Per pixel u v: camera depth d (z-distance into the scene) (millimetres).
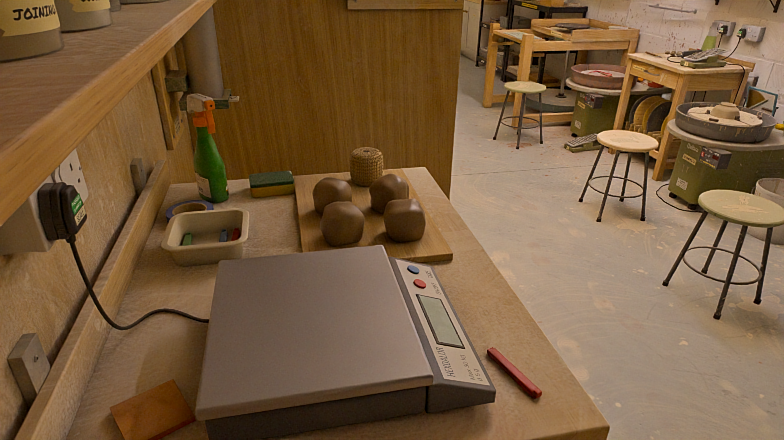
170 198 1115
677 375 1885
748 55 3356
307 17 1574
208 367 566
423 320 681
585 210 3080
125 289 806
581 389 646
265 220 1032
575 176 3546
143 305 782
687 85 3197
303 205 1061
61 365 586
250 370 563
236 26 1543
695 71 3159
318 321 638
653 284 2402
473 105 5133
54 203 530
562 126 4560
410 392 572
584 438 596
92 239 776
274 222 1025
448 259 907
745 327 2134
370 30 1631
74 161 627
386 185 1003
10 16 307
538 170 3633
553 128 4504
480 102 5239
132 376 653
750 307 2256
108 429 581
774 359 1968
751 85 3350
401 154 1851
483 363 684
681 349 2009
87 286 602
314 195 1003
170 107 1314
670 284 2404
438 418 602
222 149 1704
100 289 716
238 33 1553
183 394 628
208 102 981
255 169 1760
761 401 1781
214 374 557
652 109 3665
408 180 1184
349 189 1012
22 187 191
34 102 237
